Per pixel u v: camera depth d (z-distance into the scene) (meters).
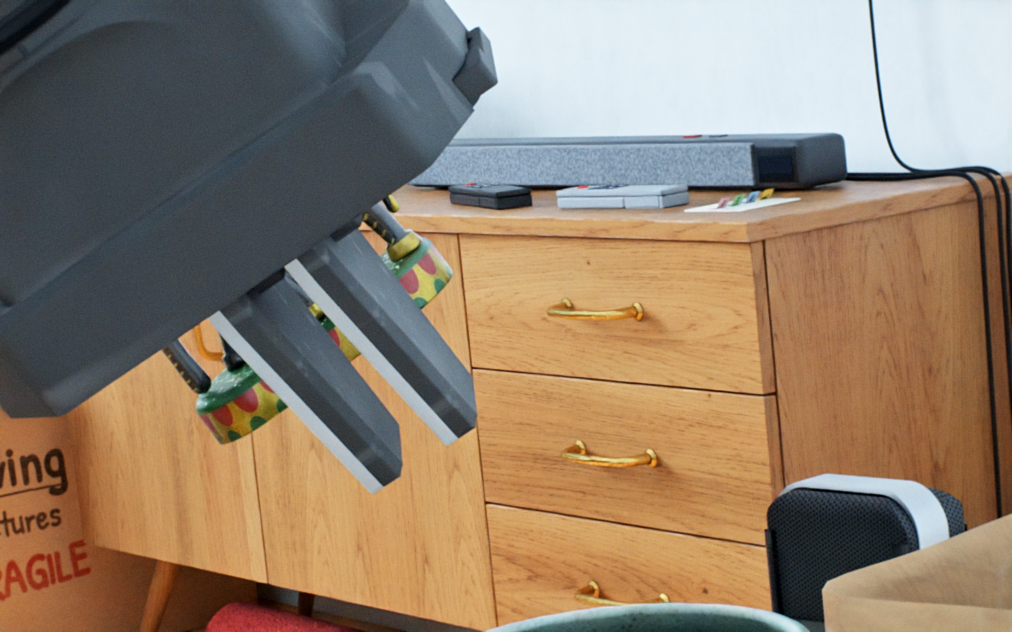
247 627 4.094
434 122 0.547
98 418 4.244
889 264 3.148
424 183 3.808
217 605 4.623
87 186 0.545
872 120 3.474
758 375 3.047
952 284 3.209
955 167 3.293
